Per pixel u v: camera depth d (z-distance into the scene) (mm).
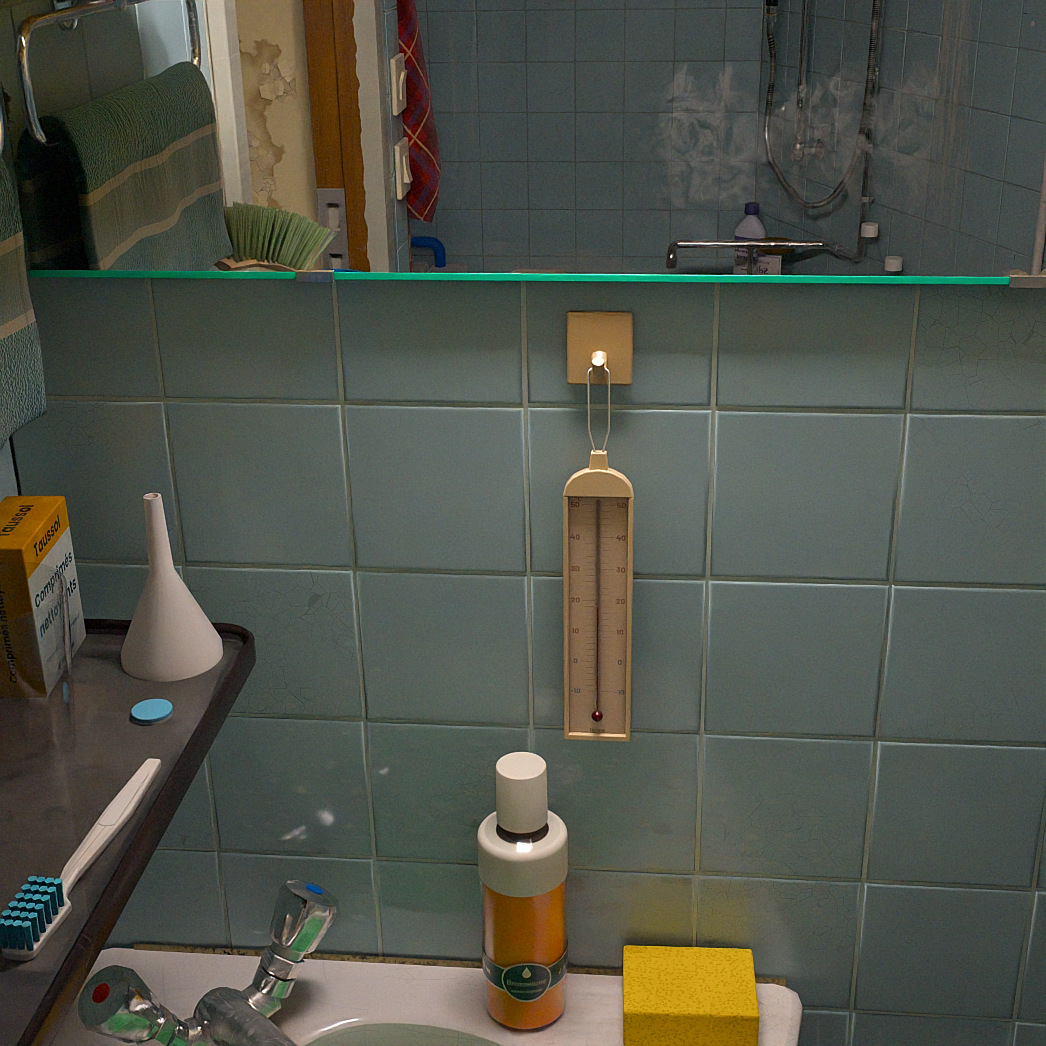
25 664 843
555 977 979
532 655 947
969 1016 1028
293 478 914
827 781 963
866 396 856
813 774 962
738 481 885
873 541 892
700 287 840
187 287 871
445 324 864
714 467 883
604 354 854
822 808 971
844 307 836
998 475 867
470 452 894
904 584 902
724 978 990
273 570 941
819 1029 1045
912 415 858
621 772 976
